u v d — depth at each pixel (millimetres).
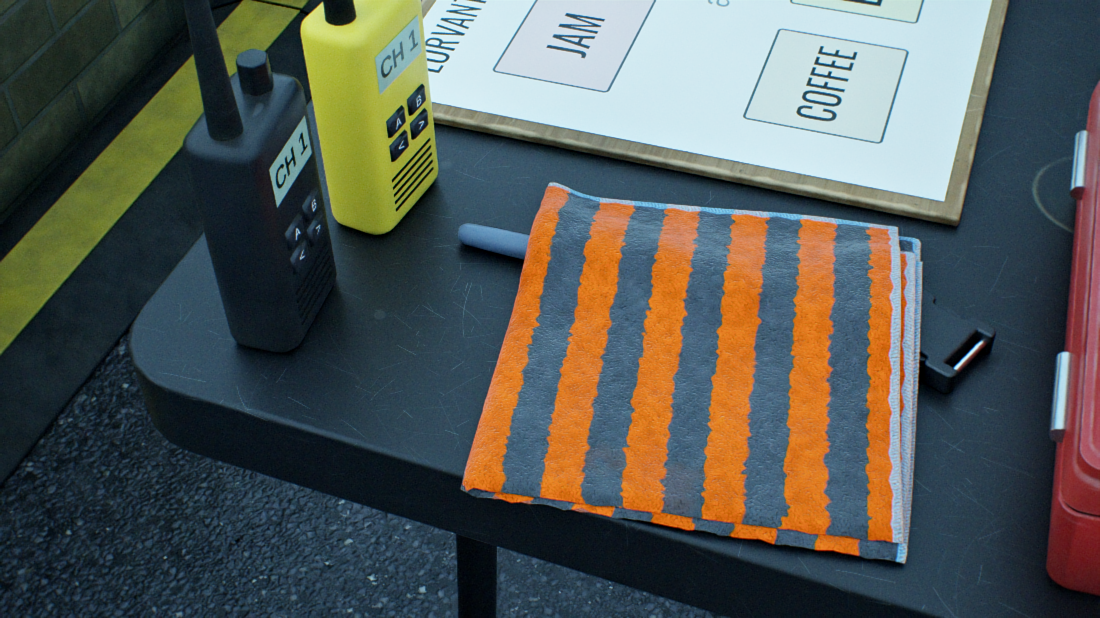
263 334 632
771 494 571
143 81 2013
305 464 631
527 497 578
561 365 622
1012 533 565
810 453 585
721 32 796
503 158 735
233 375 635
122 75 1988
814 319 630
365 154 657
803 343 625
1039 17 809
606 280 649
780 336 629
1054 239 682
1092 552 520
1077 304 569
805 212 700
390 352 642
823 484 574
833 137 730
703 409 603
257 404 622
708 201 707
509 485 578
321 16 625
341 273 678
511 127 743
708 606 591
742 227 687
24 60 1788
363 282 674
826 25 798
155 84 1977
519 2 822
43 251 1725
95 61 1924
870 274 640
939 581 551
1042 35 797
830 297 634
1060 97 758
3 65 1754
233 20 2056
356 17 624
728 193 711
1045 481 582
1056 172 716
